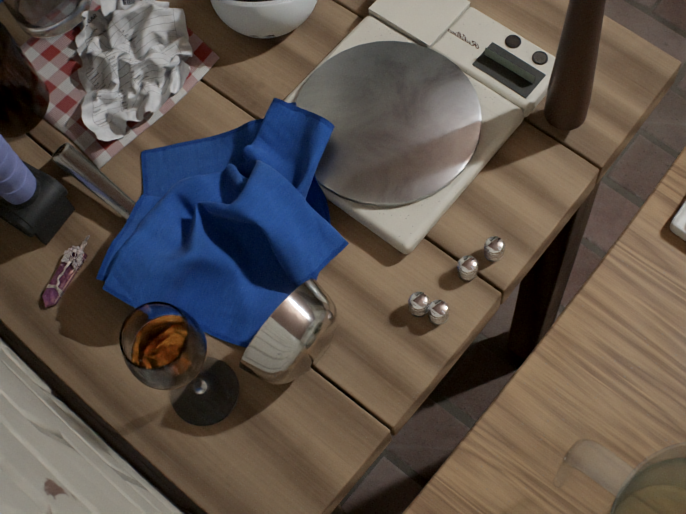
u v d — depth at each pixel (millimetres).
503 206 763
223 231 753
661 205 805
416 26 811
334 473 689
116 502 460
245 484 691
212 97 828
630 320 767
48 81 850
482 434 741
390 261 752
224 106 823
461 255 749
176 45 838
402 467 1480
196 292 741
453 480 729
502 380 1522
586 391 747
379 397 709
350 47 812
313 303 664
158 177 799
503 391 754
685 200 805
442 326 727
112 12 842
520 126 791
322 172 758
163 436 711
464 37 807
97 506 384
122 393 727
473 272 726
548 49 819
